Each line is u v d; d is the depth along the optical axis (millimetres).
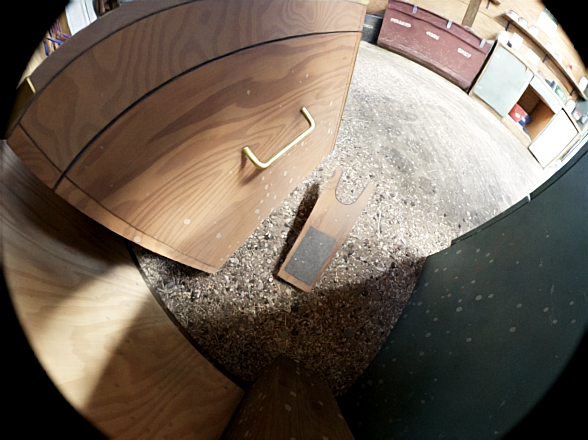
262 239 487
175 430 58
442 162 702
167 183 160
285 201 548
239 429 98
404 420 113
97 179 85
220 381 227
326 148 526
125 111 84
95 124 65
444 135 824
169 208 179
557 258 71
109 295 178
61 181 52
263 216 437
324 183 588
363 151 675
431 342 224
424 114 906
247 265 449
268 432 76
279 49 167
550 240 94
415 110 911
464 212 576
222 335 349
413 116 868
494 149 887
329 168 620
